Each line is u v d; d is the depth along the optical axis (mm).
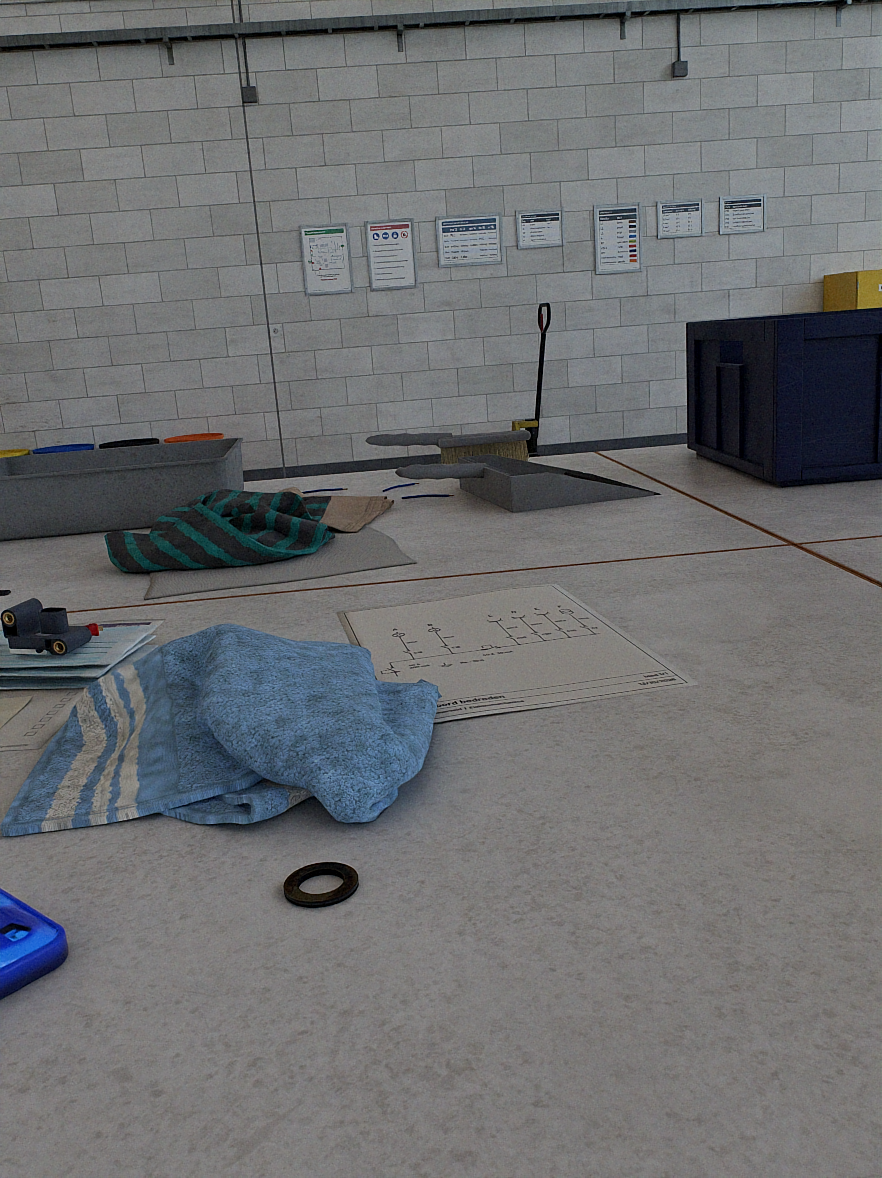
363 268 6980
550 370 7267
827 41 6887
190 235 6827
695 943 398
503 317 7146
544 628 814
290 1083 340
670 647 749
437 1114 322
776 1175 290
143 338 6963
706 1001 364
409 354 7150
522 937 410
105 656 771
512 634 806
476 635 812
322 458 7276
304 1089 337
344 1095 333
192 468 1394
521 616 851
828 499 1253
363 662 625
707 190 7058
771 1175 290
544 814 511
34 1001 393
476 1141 310
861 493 1275
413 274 7014
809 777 529
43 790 573
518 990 378
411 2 6598
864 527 1087
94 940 431
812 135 7030
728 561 987
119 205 6741
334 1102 330
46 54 6483
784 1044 340
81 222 6746
